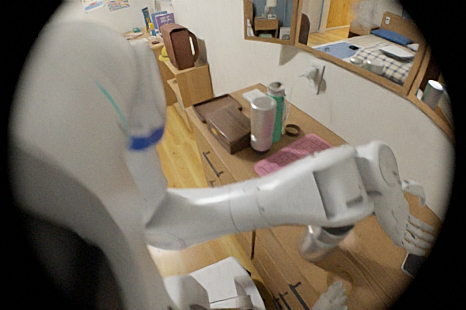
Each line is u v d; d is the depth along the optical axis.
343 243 0.467
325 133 0.754
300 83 0.814
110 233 0.084
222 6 1.083
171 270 1.134
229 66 1.324
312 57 0.702
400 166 0.557
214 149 0.733
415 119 0.468
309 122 0.807
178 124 2.143
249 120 0.724
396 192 0.271
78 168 0.059
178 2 1.675
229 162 0.683
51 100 0.059
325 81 0.697
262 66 0.999
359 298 0.376
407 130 0.500
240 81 1.273
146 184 0.257
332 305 0.308
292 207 0.263
